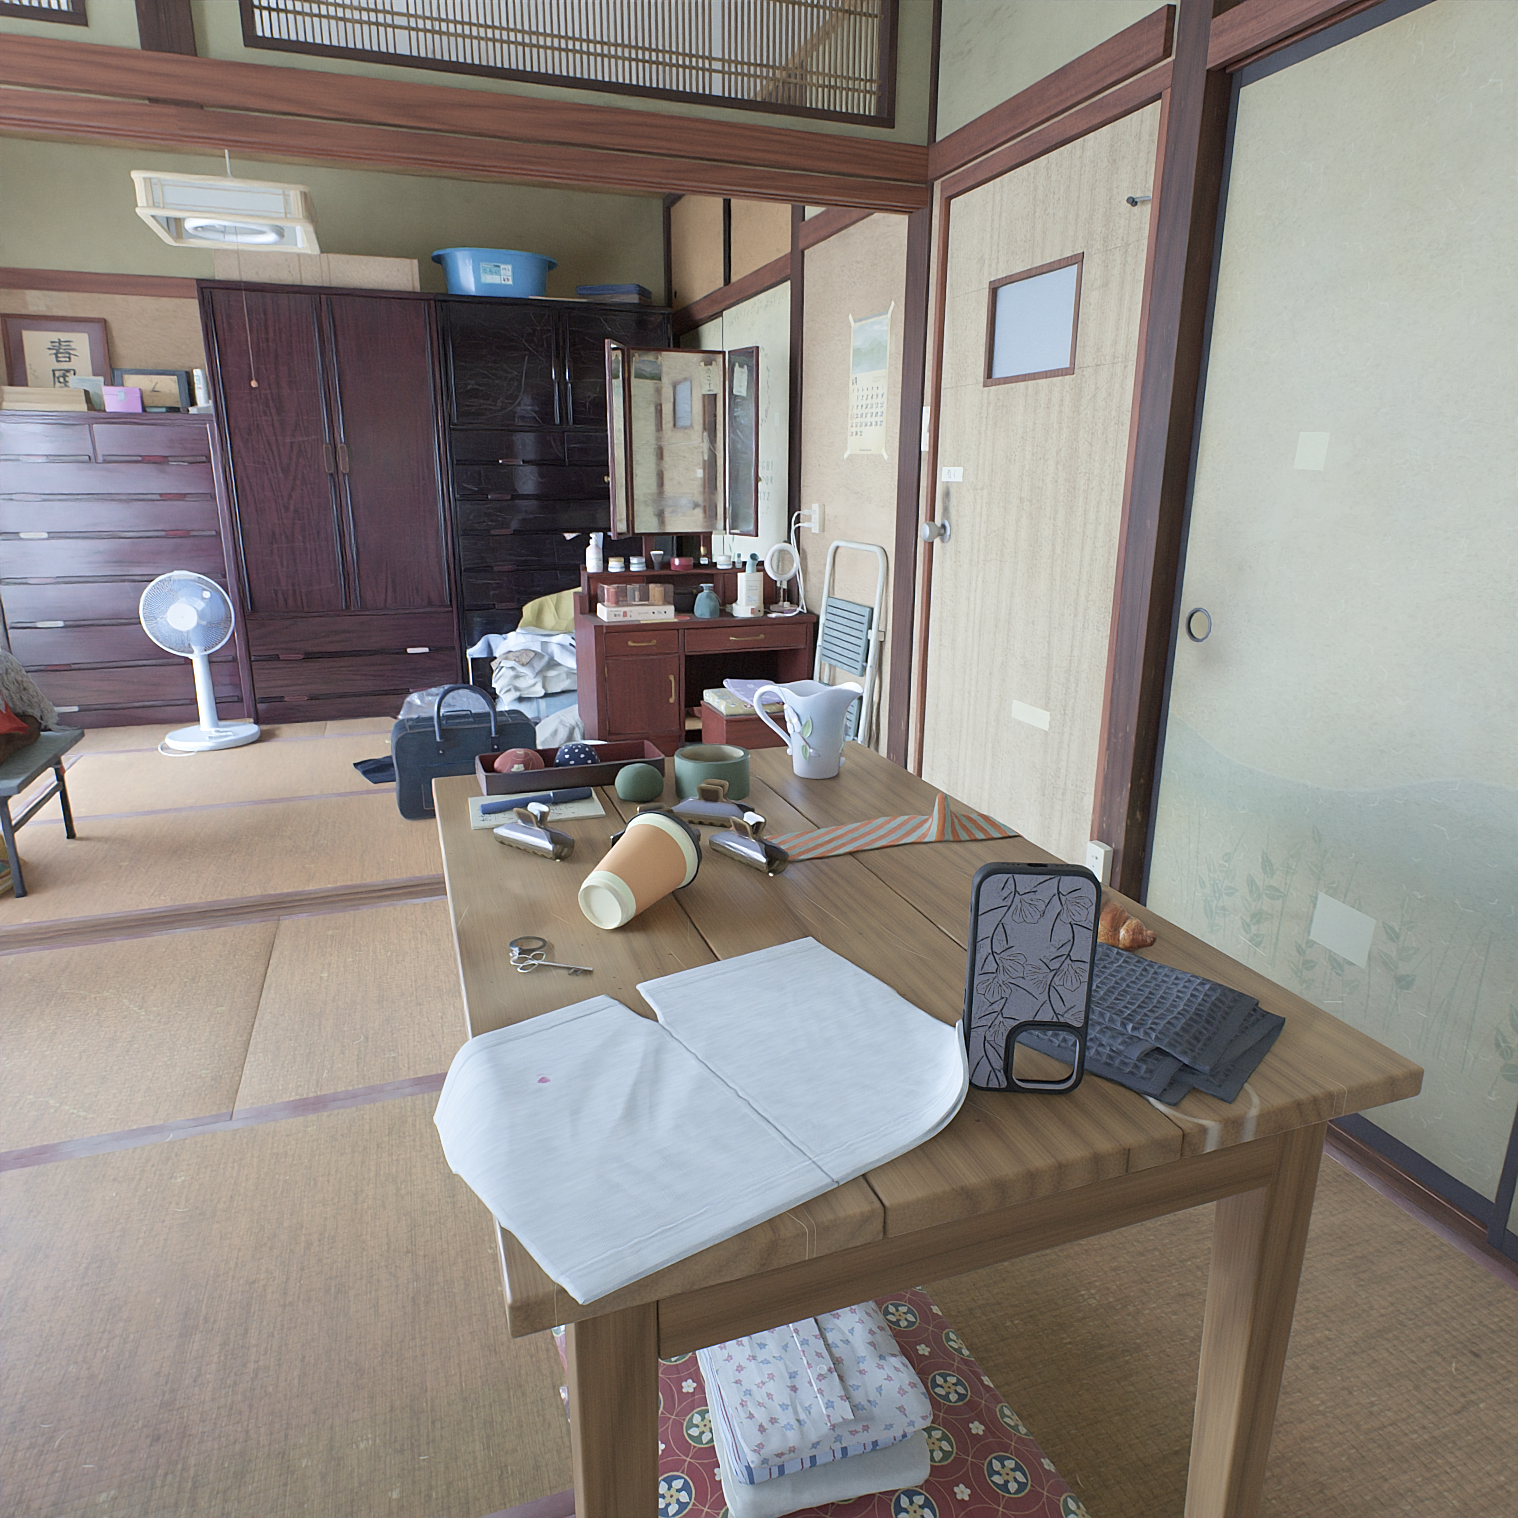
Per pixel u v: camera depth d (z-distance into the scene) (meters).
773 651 3.880
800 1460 0.908
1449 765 1.496
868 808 1.182
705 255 4.489
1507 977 1.441
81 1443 1.156
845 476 3.281
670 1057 0.671
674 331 4.998
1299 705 1.739
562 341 4.442
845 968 0.793
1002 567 2.482
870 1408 0.916
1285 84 1.662
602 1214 0.529
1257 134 1.722
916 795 1.230
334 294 4.108
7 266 4.197
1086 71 2.011
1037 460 2.312
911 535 2.871
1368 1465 1.135
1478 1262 1.428
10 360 4.235
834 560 3.419
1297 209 1.660
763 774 1.314
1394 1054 0.684
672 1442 0.976
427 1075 1.860
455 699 4.677
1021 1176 0.568
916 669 2.935
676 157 2.420
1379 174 1.521
